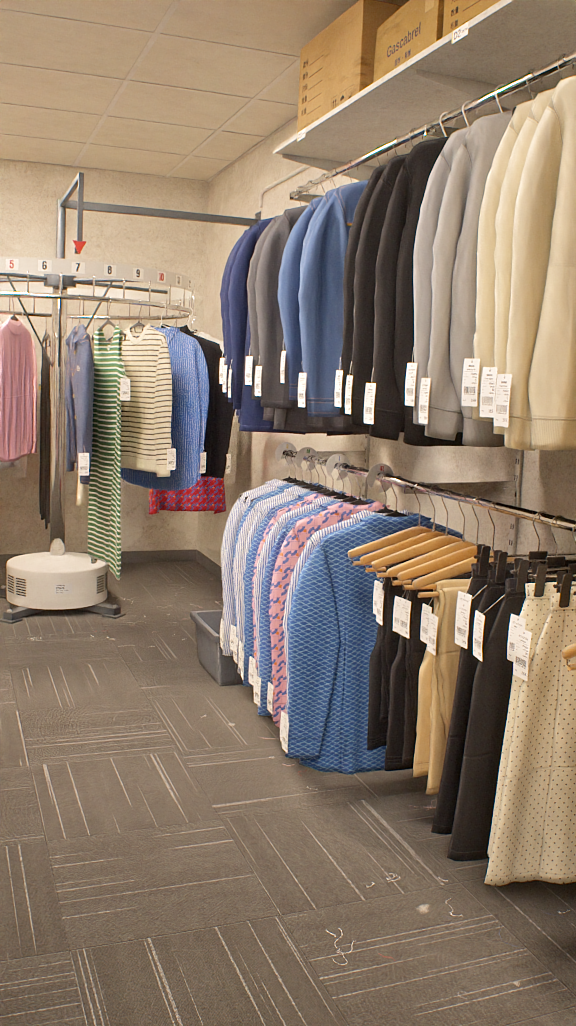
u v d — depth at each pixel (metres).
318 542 2.640
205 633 3.824
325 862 2.357
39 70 3.773
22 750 2.978
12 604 4.853
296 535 2.819
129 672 3.825
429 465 3.201
